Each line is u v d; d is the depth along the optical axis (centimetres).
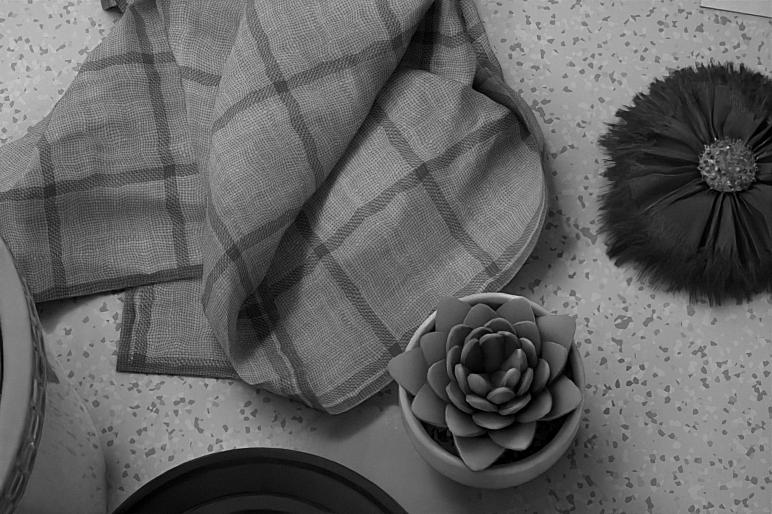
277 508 60.5
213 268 73.4
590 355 75.4
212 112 76.4
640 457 74.0
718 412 74.5
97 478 70.9
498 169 77.0
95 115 76.5
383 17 75.2
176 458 74.4
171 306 76.3
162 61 78.4
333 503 60.8
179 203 77.2
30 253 75.4
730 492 73.5
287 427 74.7
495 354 68.0
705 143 76.6
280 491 61.0
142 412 75.1
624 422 74.5
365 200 75.4
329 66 75.4
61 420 62.4
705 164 75.7
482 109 76.3
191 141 76.8
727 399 74.7
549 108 78.8
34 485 58.9
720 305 75.5
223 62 77.1
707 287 75.7
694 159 76.2
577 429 70.7
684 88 77.6
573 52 79.6
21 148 76.6
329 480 61.0
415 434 69.0
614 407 74.7
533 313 70.4
